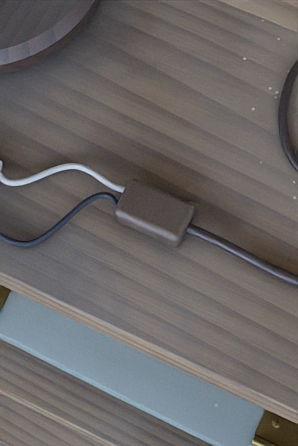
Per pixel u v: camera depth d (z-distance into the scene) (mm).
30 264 565
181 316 552
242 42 614
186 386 866
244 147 588
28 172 585
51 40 596
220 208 575
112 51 613
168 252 566
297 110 596
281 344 546
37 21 596
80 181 582
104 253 566
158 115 597
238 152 587
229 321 551
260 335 548
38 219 575
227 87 603
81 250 567
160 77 606
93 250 567
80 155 588
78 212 576
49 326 888
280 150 587
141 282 560
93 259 565
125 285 559
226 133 592
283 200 576
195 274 561
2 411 1284
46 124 596
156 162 586
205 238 559
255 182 580
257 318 551
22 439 1271
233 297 556
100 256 566
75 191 580
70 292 559
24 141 592
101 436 890
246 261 559
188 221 560
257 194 577
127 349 879
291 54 610
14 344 896
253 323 550
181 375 870
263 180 580
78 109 599
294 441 844
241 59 609
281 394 536
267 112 596
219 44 613
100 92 603
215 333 549
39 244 569
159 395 864
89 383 885
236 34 616
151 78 606
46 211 576
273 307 553
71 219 574
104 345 881
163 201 562
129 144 590
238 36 615
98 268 563
